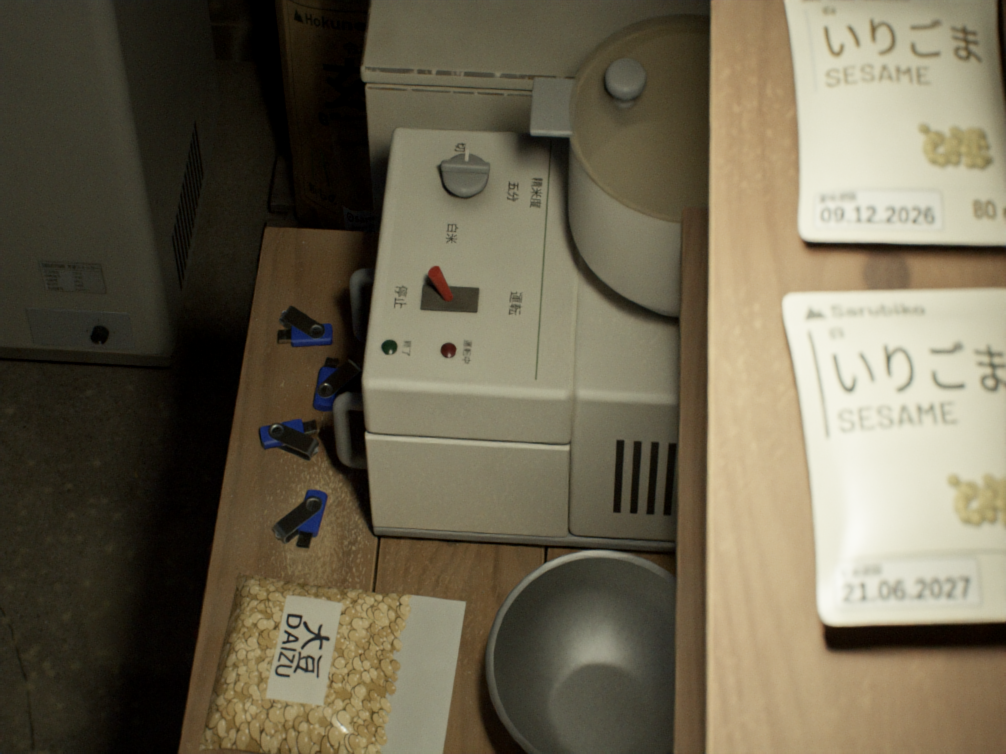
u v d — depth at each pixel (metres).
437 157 1.876
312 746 1.758
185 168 3.028
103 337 2.936
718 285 1.054
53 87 2.626
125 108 2.662
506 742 1.773
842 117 1.082
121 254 2.834
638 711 1.784
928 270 1.059
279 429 1.947
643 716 1.781
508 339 1.757
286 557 1.879
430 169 1.868
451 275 1.798
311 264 2.075
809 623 0.942
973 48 1.114
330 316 2.037
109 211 2.777
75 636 2.788
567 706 1.787
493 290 1.788
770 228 1.075
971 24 1.128
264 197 3.230
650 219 1.632
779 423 1.005
